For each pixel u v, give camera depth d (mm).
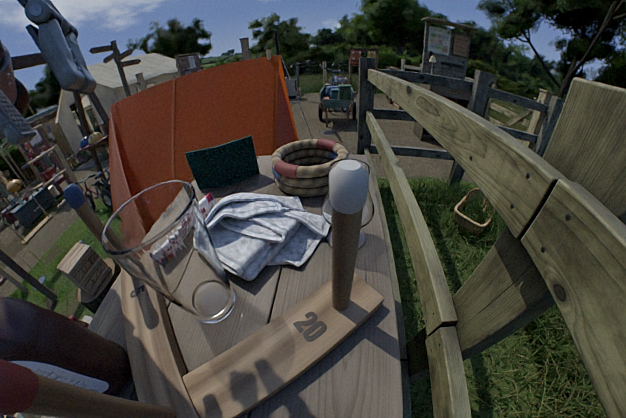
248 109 1014
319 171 345
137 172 1183
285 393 159
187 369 171
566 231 113
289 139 1402
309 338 184
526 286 187
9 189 2326
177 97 1037
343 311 203
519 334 830
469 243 1410
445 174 2190
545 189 139
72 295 1116
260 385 150
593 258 83
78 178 3387
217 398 138
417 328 1001
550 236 132
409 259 1337
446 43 2172
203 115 1051
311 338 183
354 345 193
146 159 1156
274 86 972
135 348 163
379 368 172
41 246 1594
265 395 144
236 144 399
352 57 5592
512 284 215
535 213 157
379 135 1096
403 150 1820
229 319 219
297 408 148
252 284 255
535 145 1458
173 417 115
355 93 6220
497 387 659
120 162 1090
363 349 189
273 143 1037
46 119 4164
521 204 176
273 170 397
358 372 172
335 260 151
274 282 257
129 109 1082
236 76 976
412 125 3589
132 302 207
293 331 190
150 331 181
